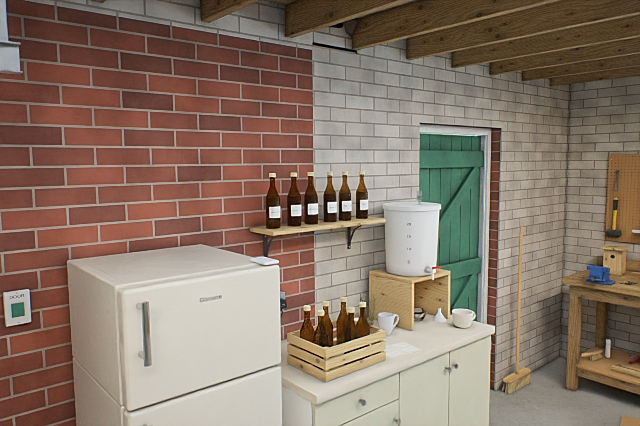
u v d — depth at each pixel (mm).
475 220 3946
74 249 1952
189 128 2219
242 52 2362
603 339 4315
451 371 2609
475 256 3980
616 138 4227
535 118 4134
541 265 4371
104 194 2009
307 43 2598
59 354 1943
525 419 3583
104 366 1634
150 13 2075
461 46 2789
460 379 2666
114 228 2043
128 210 2074
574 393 3974
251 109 2414
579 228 4505
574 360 3987
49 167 1877
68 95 1901
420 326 2827
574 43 2769
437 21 2359
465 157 3757
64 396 1965
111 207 2030
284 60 2516
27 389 1881
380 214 3035
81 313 1799
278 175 2540
